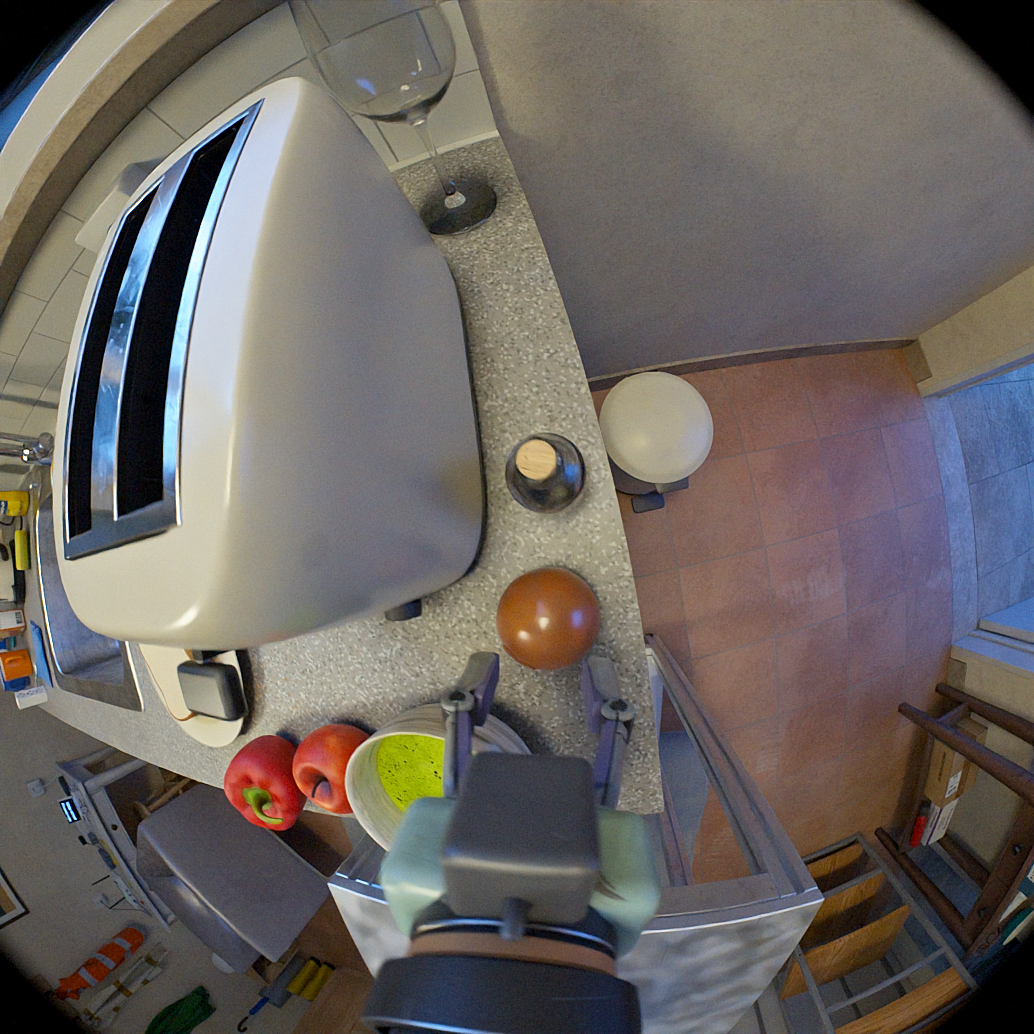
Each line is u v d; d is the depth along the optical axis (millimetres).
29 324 206
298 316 81
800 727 982
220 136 81
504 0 114
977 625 806
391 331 129
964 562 837
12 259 124
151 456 91
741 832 300
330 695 276
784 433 1012
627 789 232
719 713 1044
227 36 81
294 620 93
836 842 901
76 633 499
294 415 81
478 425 253
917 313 638
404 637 263
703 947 177
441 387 180
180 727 324
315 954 1426
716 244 472
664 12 115
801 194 328
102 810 815
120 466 79
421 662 261
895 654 909
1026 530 729
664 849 594
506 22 136
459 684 137
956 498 850
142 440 87
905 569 910
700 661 1062
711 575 1060
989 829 393
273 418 75
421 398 153
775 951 161
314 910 858
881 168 228
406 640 263
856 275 515
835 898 674
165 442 71
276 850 996
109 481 78
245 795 224
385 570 127
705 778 1043
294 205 76
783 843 244
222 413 68
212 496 68
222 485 67
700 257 510
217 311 70
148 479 88
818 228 396
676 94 208
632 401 739
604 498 238
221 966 910
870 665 932
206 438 69
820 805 941
